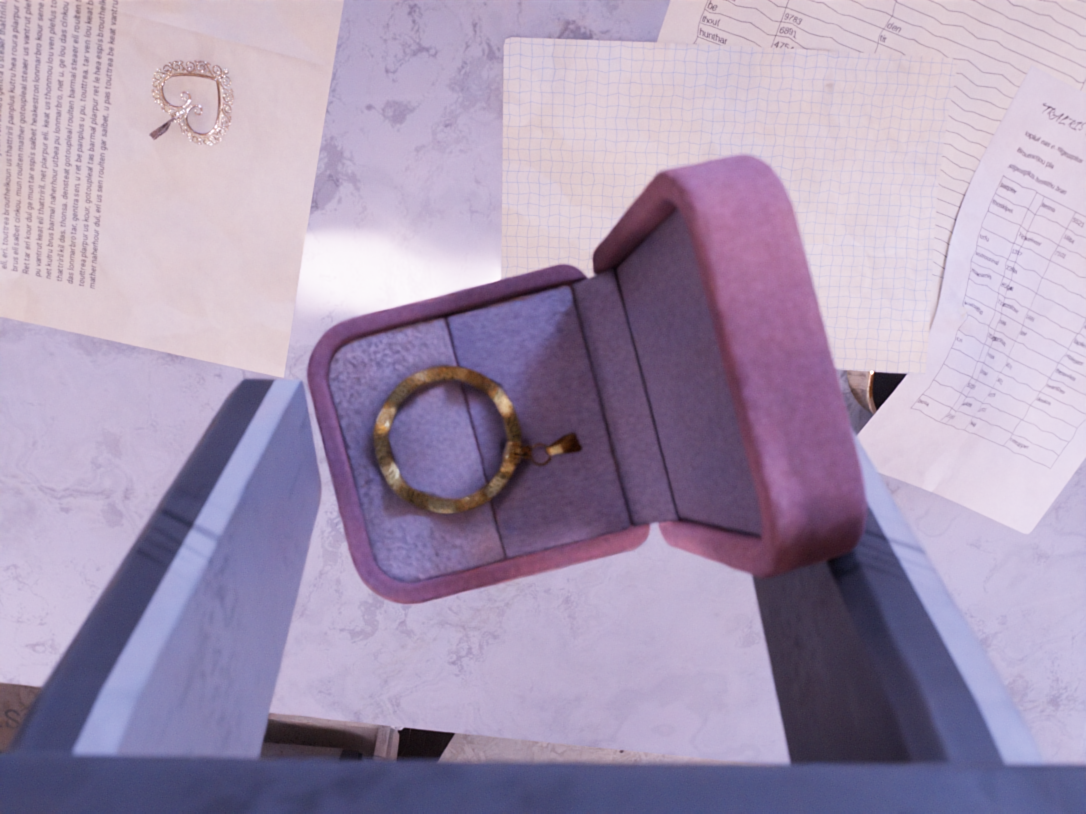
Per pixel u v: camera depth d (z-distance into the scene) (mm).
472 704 498
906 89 389
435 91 379
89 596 457
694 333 85
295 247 399
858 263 409
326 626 473
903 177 401
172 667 68
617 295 108
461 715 500
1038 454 462
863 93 388
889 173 401
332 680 486
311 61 371
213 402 423
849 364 412
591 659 492
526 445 113
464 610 475
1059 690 523
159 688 66
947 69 387
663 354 97
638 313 103
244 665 86
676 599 481
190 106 372
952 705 64
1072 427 458
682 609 484
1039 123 399
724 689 505
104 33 361
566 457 113
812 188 401
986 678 67
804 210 404
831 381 74
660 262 90
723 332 73
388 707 495
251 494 87
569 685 497
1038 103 395
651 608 482
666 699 505
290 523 102
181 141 379
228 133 379
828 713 80
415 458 114
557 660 490
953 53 385
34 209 385
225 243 396
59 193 383
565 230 403
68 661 65
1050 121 399
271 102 376
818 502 73
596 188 396
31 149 376
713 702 508
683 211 75
